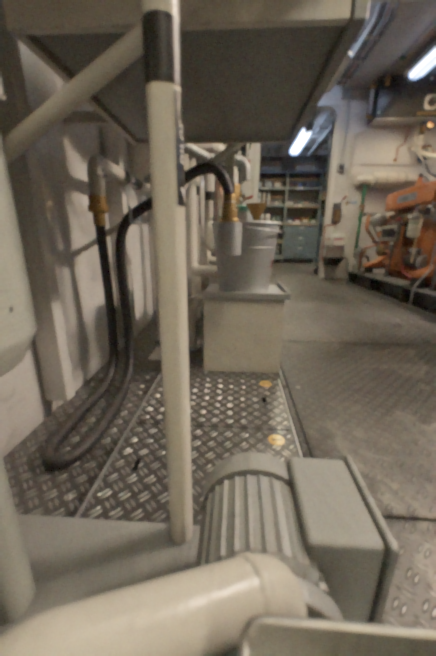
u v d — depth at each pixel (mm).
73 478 619
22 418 737
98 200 867
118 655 109
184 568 402
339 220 3609
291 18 357
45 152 798
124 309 982
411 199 2443
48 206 816
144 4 251
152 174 291
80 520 469
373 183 3404
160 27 251
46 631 107
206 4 358
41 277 714
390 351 1350
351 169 3519
